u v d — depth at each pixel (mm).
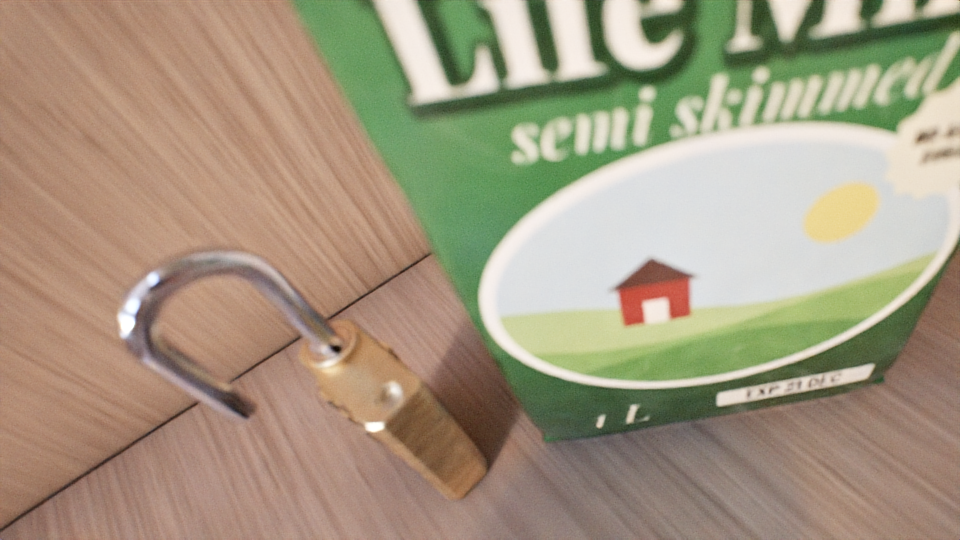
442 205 73
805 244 88
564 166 70
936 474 122
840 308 104
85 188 115
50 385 130
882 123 71
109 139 113
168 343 83
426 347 159
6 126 101
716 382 120
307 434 145
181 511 135
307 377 157
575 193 74
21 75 99
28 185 108
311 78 133
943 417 130
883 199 83
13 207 108
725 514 122
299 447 143
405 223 173
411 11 53
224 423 150
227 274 84
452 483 123
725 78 63
